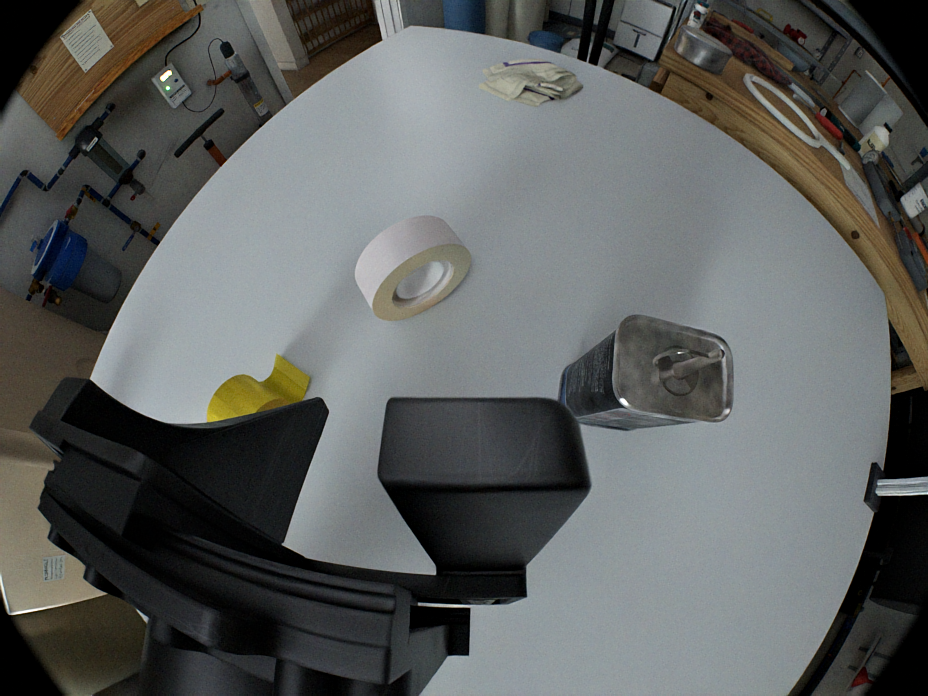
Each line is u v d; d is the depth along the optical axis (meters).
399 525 0.219
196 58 0.573
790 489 0.205
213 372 0.253
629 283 0.263
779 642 0.154
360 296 0.266
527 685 0.178
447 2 1.092
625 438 0.230
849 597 0.646
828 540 0.180
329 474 0.230
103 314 0.800
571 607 0.198
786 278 0.263
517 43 0.386
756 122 0.339
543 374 0.245
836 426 0.215
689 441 0.226
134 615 0.588
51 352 0.385
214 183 0.322
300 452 0.125
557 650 0.187
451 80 0.350
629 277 0.264
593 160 0.302
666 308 0.256
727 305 0.256
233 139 0.983
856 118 0.334
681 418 0.131
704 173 0.302
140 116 0.543
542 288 0.263
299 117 0.345
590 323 0.254
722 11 0.973
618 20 1.640
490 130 0.316
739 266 0.267
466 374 0.247
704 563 0.198
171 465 0.058
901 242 0.230
